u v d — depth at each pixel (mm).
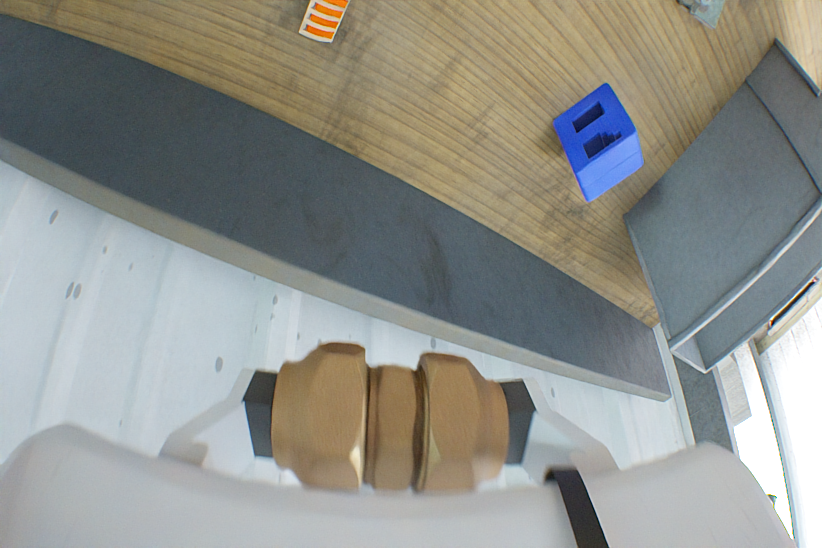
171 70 204
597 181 229
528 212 322
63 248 166
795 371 2601
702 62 208
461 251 290
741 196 210
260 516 56
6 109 108
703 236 242
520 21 205
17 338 123
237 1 183
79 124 145
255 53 209
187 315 210
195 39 193
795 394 2526
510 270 319
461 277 275
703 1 169
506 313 287
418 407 95
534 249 357
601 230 341
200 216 175
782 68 170
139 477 54
